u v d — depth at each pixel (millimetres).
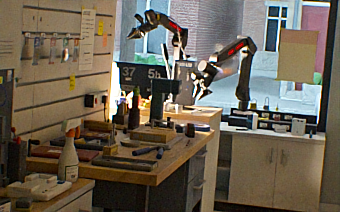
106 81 4025
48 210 2264
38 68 3058
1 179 2462
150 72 6210
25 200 2198
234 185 5725
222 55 4190
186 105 4324
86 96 3675
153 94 3847
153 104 3852
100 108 3964
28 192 2343
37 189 2386
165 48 3883
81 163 2789
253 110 6013
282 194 5654
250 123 5815
